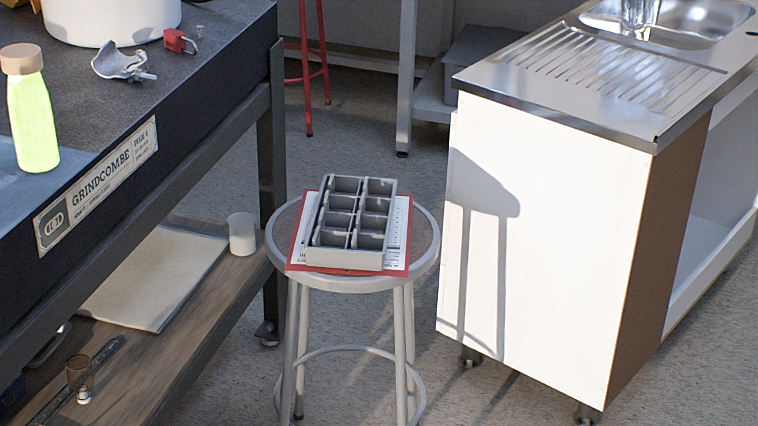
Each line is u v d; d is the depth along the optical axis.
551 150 2.194
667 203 2.238
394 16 4.181
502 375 2.674
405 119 3.591
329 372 2.666
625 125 2.088
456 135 2.345
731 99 2.372
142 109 1.799
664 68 2.358
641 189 2.093
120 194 1.753
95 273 1.713
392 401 2.577
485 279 2.474
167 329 2.263
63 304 1.632
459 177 2.392
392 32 4.220
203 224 2.637
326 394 2.593
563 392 2.465
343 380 2.641
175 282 2.392
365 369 2.680
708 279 2.818
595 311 2.300
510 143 2.256
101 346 2.207
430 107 3.603
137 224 1.827
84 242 1.666
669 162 2.146
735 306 2.961
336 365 2.691
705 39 2.843
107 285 2.376
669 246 2.372
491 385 2.639
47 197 1.534
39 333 1.579
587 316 2.321
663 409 2.578
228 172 3.557
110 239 1.756
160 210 1.905
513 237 2.363
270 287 2.725
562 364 2.430
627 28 2.901
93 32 1.998
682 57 2.404
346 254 1.904
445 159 3.679
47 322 1.596
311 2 4.265
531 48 2.436
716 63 2.378
